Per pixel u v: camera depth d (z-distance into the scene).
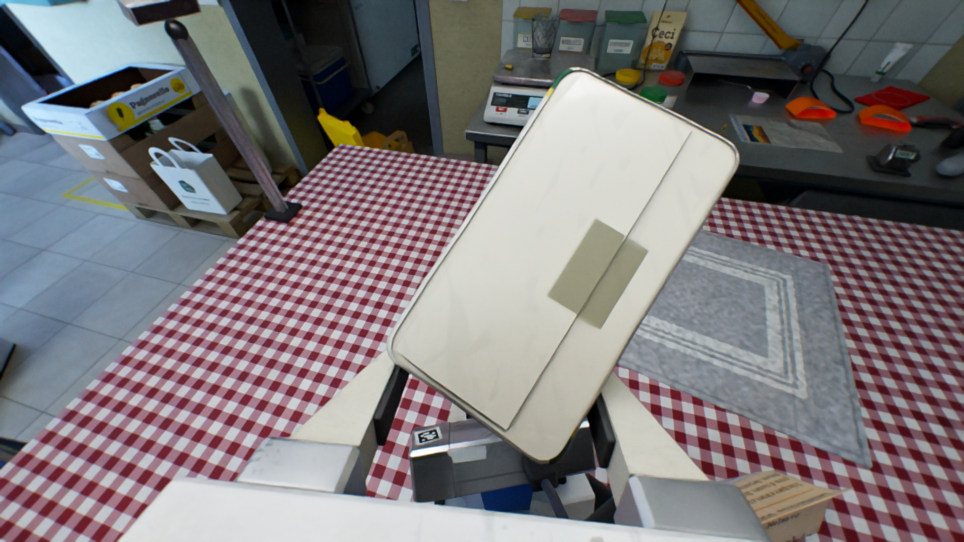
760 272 0.621
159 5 0.458
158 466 0.433
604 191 0.087
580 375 0.083
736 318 0.557
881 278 0.612
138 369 0.521
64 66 2.184
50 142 2.767
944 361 0.507
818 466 0.420
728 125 0.955
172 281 1.764
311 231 0.721
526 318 0.085
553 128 0.091
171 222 2.043
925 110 0.993
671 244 0.085
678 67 1.195
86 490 0.417
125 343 1.528
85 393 0.497
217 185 1.810
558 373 0.084
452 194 0.798
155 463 0.435
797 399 0.470
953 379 0.489
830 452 0.428
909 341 0.529
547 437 0.082
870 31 1.096
